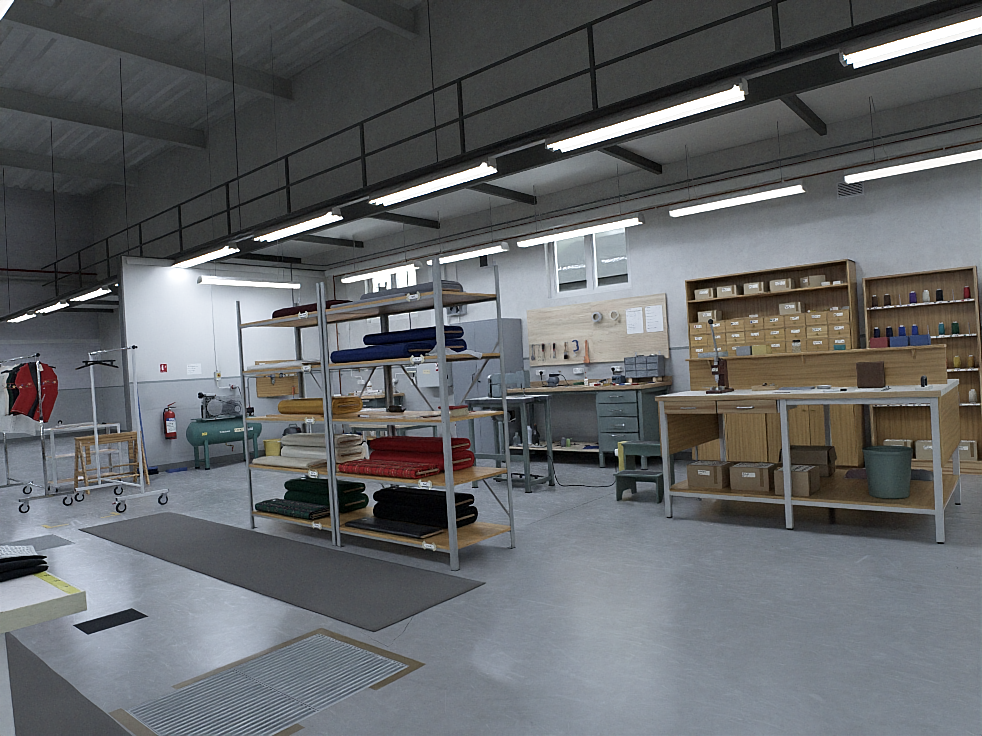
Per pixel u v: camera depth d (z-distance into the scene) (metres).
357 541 4.791
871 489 4.175
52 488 8.221
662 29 7.452
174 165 15.086
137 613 3.487
